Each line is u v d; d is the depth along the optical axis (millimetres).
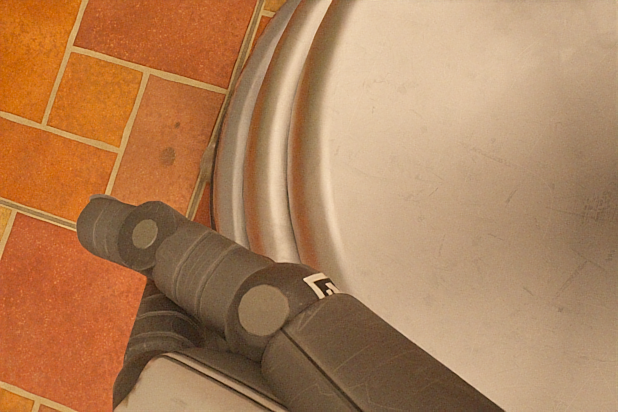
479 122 310
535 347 298
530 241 302
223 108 616
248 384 107
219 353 120
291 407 98
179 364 116
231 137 480
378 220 314
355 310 109
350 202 317
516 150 306
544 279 299
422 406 85
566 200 301
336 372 95
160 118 624
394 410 86
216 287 128
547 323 298
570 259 299
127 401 117
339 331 103
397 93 317
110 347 613
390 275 311
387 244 313
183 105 621
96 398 611
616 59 304
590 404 294
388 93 318
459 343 303
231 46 618
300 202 337
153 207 154
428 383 89
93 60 639
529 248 302
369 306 312
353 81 321
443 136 312
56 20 649
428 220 310
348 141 320
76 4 647
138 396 114
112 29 639
